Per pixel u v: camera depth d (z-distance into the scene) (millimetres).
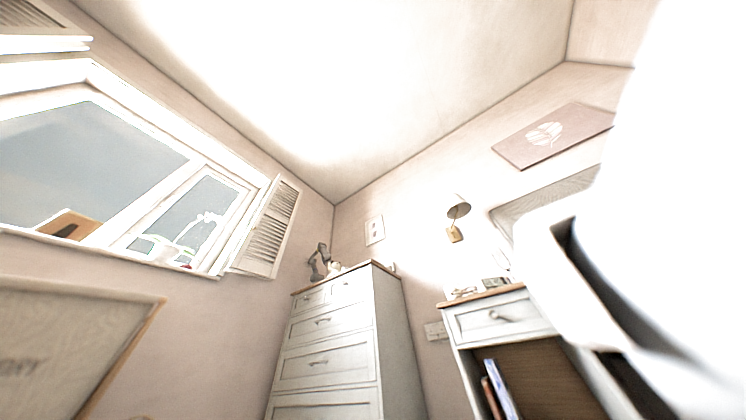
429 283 1263
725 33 99
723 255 136
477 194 1428
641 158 166
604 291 311
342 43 1419
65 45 956
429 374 988
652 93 147
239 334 1098
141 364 772
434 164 1938
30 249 683
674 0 125
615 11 1201
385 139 2058
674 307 214
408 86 1687
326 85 1614
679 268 182
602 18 1278
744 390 198
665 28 132
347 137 1993
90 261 780
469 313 742
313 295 1265
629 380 573
